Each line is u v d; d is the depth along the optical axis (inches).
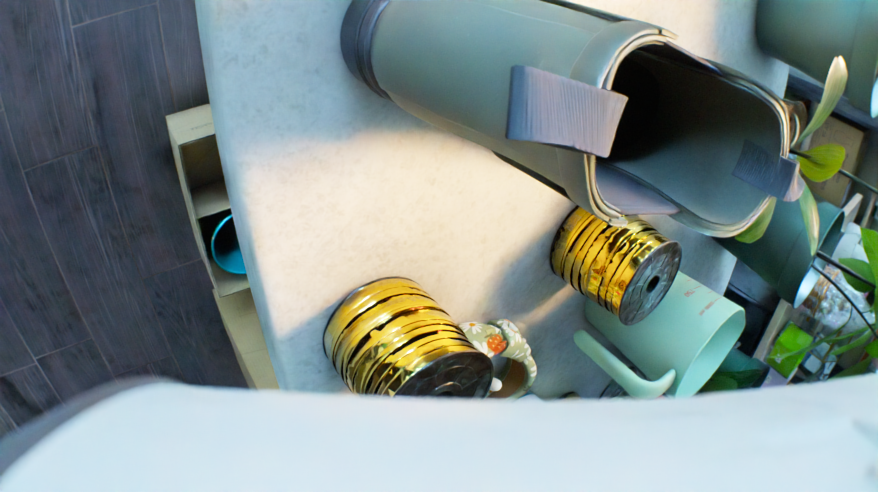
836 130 62.57
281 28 10.22
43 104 30.22
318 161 12.29
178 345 46.37
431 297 15.36
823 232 20.44
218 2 9.25
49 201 33.64
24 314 35.91
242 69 10.22
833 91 14.45
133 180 37.09
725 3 18.05
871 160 64.47
